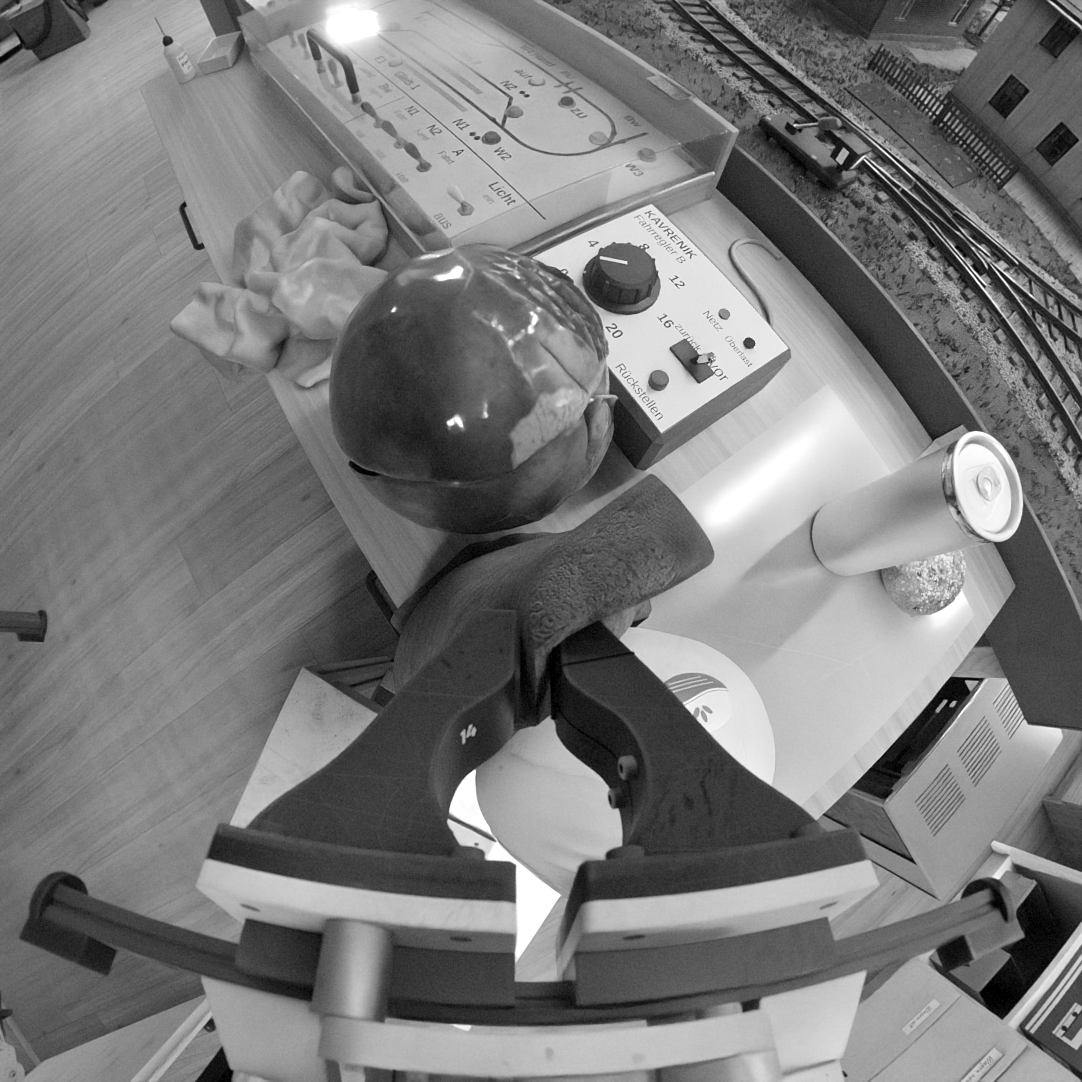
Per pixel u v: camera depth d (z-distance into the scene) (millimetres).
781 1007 53
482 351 213
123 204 1353
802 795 325
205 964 52
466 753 100
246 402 1207
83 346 1230
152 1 1742
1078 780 985
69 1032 794
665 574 112
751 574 355
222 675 1074
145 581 1105
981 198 406
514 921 53
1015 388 349
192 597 1106
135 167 1396
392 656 1106
